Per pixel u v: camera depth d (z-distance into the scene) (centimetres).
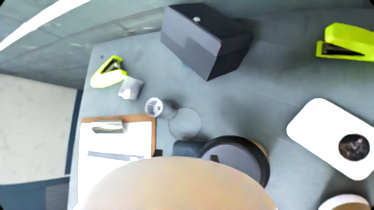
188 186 5.1
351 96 19.8
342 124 18.8
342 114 19.0
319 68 22.0
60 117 148.3
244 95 26.1
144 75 35.8
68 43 47.2
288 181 21.7
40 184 133.9
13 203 113.8
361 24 19.9
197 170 6.0
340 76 20.7
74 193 41.2
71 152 157.6
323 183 19.8
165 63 33.8
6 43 47.3
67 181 154.6
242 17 28.0
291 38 24.1
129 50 39.1
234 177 6.1
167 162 6.4
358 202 15.0
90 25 36.0
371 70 19.0
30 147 128.0
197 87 29.8
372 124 18.3
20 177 120.6
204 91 29.1
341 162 18.3
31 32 40.4
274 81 24.4
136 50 38.0
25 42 47.6
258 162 14.0
